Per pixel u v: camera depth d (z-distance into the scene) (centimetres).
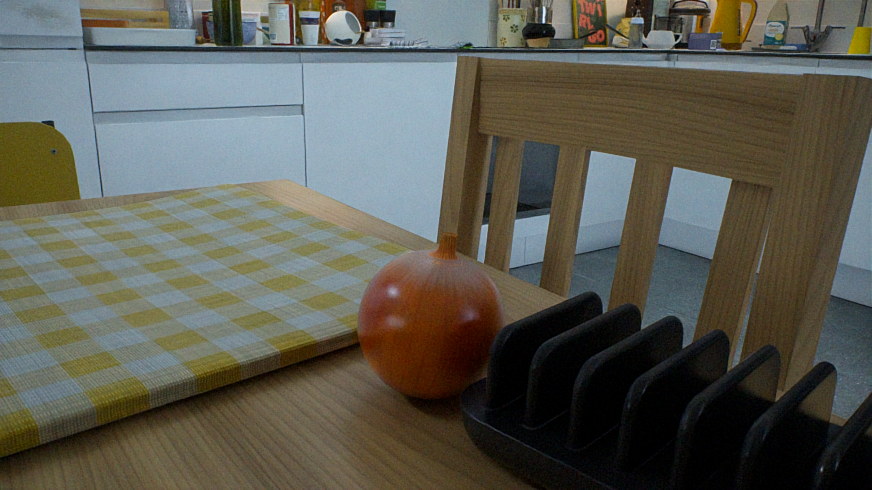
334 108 226.3
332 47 223.8
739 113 50.6
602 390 28.7
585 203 303.3
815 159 45.3
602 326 32.2
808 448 27.9
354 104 229.9
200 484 30.6
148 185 199.9
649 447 27.8
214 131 206.6
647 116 58.2
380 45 250.6
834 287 272.0
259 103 212.1
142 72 191.8
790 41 329.3
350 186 236.5
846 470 22.8
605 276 291.2
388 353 34.8
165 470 31.6
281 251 58.8
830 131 44.4
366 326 35.7
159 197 83.4
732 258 52.9
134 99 192.3
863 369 212.4
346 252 57.4
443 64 245.4
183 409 36.7
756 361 28.4
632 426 26.4
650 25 360.8
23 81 177.0
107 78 187.4
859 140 45.1
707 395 25.5
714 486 26.2
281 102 215.9
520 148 71.7
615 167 308.4
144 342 41.2
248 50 204.4
